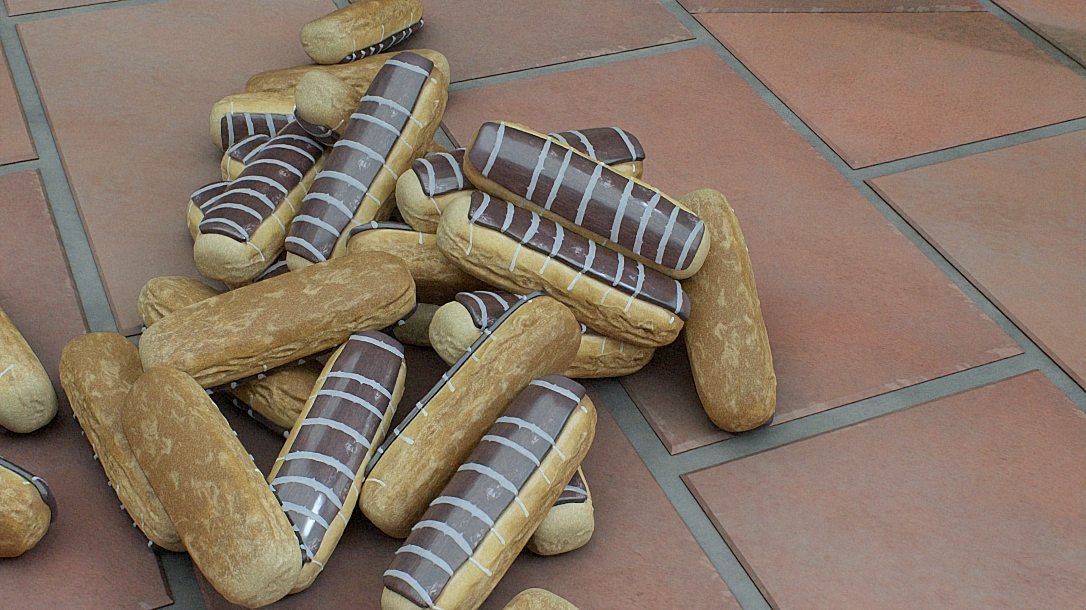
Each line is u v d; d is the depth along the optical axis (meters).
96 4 1.030
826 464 0.705
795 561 0.656
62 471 0.677
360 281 0.676
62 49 0.973
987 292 0.818
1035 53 1.036
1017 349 0.781
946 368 0.766
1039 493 0.697
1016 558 0.665
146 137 0.897
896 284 0.819
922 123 0.955
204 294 0.735
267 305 0.671
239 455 0.607
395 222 0.718
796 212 0.870
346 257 0.686
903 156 0.926
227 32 1.003
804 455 0.709
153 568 0.635
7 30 0.995
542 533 0.634
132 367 0.684
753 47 1.024
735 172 0.900
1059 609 0.643
